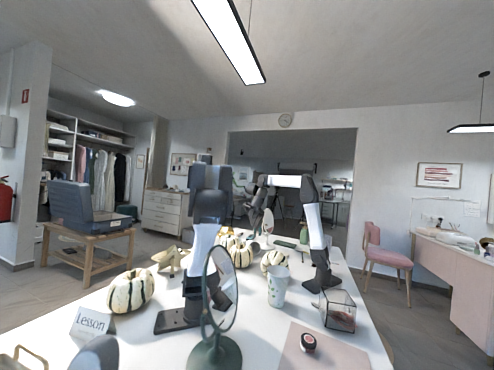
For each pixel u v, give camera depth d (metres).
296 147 5.302
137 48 1.784
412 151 2.322
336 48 1.556
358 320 0.525
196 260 0.424
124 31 1.587
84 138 3.566
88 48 1.851
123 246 2.660
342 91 2.197
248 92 2.428
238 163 8.066
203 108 3.100
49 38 1.760
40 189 2.979
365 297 1.912
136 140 4.230
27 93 1.816
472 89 1.932
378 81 1.945
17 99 1.901
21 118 1.850
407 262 1.839
